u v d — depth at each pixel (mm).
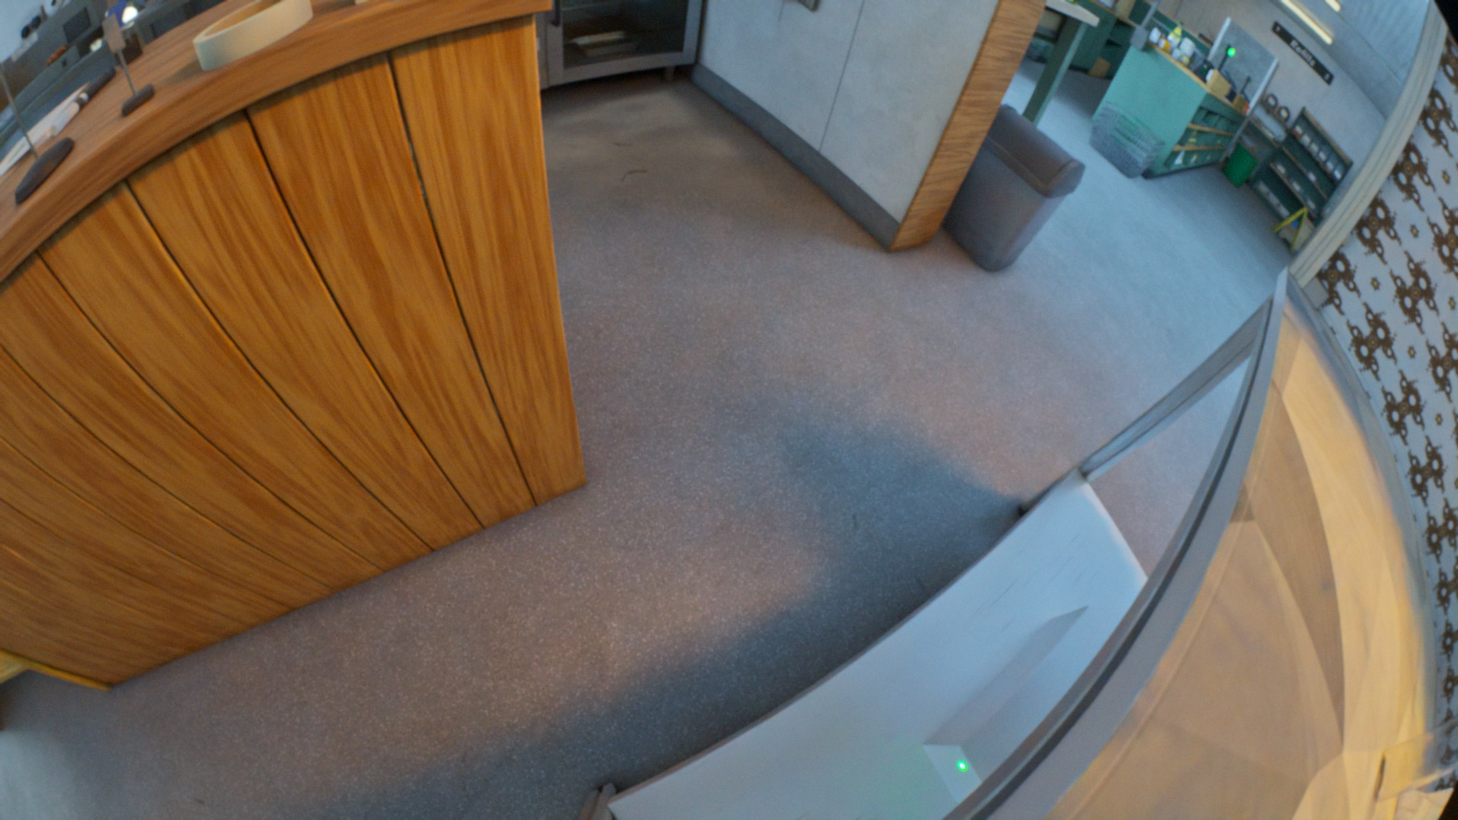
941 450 1166
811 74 1439
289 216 328
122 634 534
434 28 272
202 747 626
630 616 922
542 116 1765
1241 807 87
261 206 303
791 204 1585
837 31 1256
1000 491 1123
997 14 819
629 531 1006
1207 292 1856
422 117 332
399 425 606
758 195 1591
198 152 235
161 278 279
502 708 808
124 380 307
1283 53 2459
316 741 708
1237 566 151
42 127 213
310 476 578
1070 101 2995
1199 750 108
